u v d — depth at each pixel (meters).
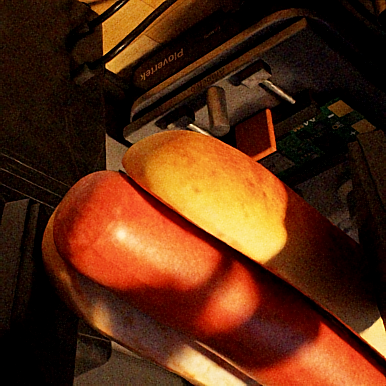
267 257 0.163
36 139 0.371
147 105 0.468
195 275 0.163
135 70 0.484
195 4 0.454
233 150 0.168
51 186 0.365
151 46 0.477
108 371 0.410
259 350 0.176
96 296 0.173
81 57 0.420
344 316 0.178
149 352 0.185
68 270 0.167
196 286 0.163
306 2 0.429
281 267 0.165
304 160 0.487
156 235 0.158
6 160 0.352
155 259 0.158
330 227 0.178
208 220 0.154
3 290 0.161
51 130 0.381
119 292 0.161
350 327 0.180
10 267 0.166
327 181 0.542
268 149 0.446
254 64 0.429
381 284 0.168
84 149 0.392
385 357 0.186
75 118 0.397
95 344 0.347
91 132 0.401
